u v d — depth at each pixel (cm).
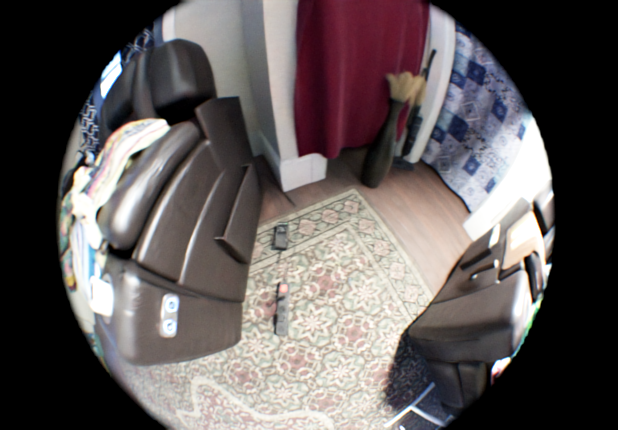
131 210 14.1
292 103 58.7
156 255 19.5
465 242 75.6
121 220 12.0
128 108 17.0
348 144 90.6
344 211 91.9
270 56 36.2
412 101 59.5
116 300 8.5
